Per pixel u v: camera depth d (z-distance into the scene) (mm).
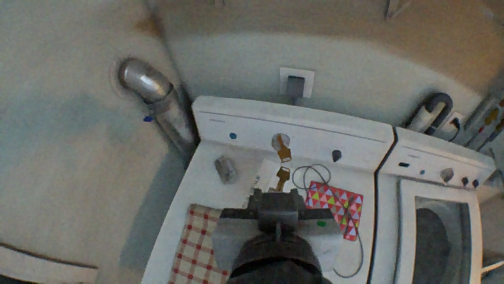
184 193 589
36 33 147
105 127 426
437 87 355
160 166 714
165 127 593
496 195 361
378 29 330
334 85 538
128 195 549
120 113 472
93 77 348
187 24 489
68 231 302
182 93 770
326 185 543
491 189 375
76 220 335
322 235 124
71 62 269
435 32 240
